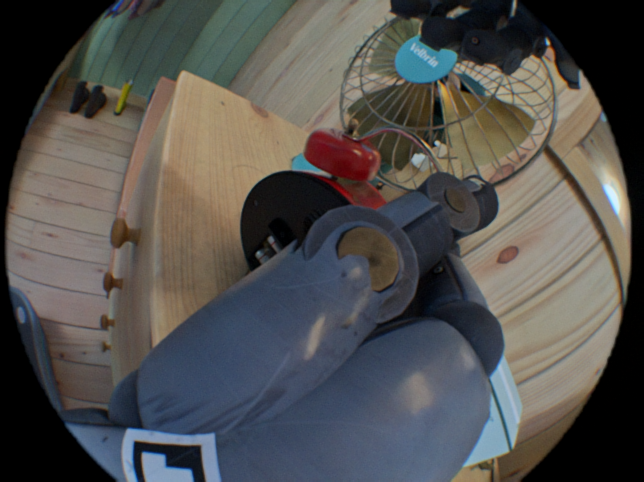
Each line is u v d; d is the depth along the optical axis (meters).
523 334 0.347
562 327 0.296
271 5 1.223
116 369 0.411
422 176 0.541
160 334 0.129
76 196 0.868
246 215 0.178
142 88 1.375
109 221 0.958
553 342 0.302
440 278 0.061
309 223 0.147
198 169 0.228
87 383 0.560
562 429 0.204
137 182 0.398
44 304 0.561
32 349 0.308
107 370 0.650
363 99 0.294
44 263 0.628
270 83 1.150
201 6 1.071
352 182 0.159
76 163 0.925
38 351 0.333
